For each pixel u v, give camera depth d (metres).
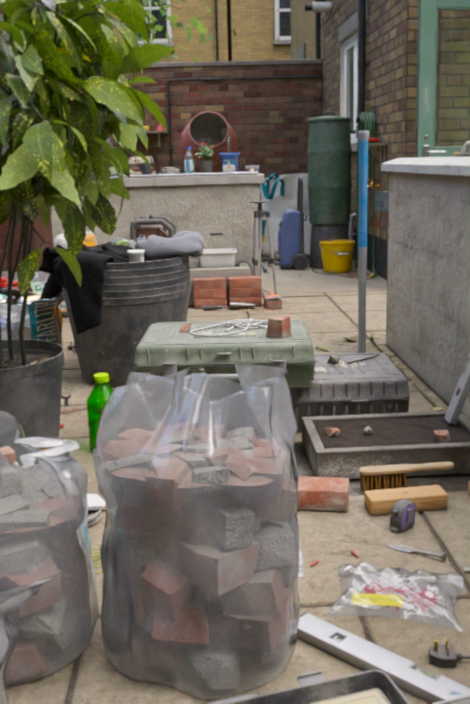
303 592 1.835
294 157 9.316
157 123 9.148
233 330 2.958
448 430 2.631
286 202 7.665
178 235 3.612
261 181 5.534
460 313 2.989
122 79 2.447
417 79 5.422
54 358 2.554
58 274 3.452
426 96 5.431
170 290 3.470
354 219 7.640
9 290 2.666
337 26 8.103
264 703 1.326
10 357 2.701
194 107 9.129
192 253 3.568
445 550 2.020
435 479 2.464
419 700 1.455
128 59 2.231
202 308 5.359
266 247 7.854
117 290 3.374
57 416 2.644
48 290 3.740
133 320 3.424
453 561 1.964
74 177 2.142
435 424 2.693
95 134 2.110
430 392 3.340
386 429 2.656
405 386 2.866
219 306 5.286
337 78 8.203
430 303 3.373
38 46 2.004
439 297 3.245
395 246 3.935
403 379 2.868
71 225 2.655
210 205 5.576
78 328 3.409
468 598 1.798
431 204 3.305
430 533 2.103
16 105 2.086
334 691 1.362
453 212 3.022
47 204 2.125
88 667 1.579
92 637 1.681
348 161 6.931
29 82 1.867
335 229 7.025
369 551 2.017
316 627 1.652
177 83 9.057
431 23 5.325
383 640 1.645
